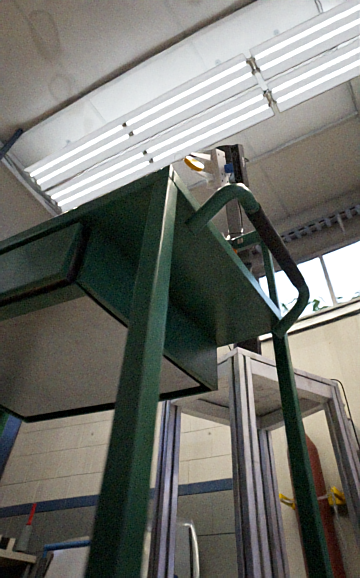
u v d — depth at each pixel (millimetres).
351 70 2909
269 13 3162
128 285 574
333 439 796
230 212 1176
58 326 558
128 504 208
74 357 614
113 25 3239
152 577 626
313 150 3889
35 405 751
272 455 929
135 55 3384
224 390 905
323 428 2421
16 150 3958
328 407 857
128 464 226
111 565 188
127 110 3680
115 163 3430
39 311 537
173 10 3166
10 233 4658
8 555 2518
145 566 1913
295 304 684
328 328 3031
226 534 2218
